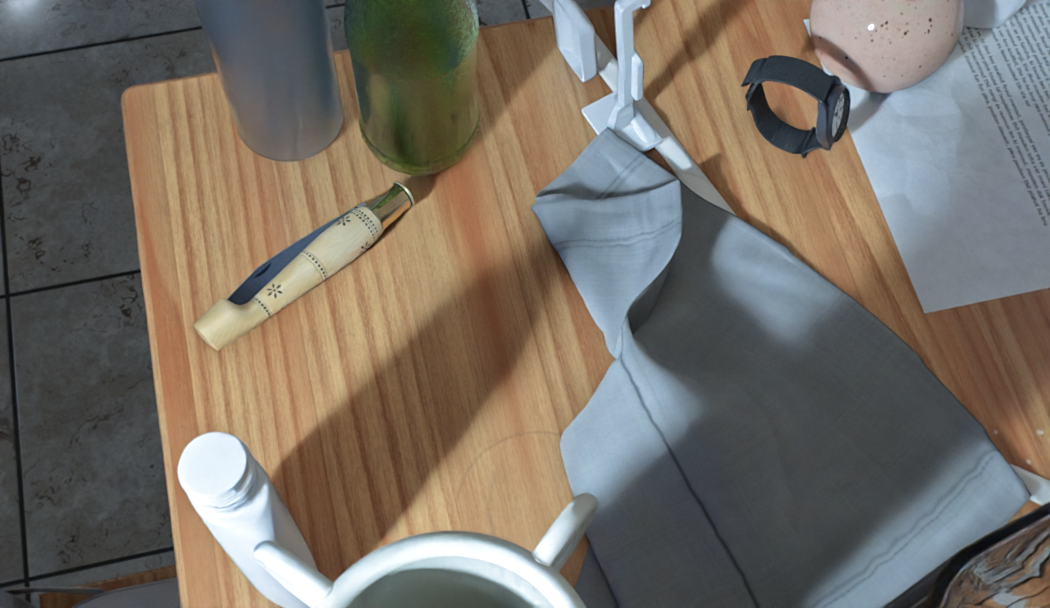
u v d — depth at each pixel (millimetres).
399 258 590
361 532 532
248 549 430
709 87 638
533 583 299
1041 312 589
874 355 573
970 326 584
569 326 577
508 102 630
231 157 611
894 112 635
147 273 582
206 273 583
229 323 549
